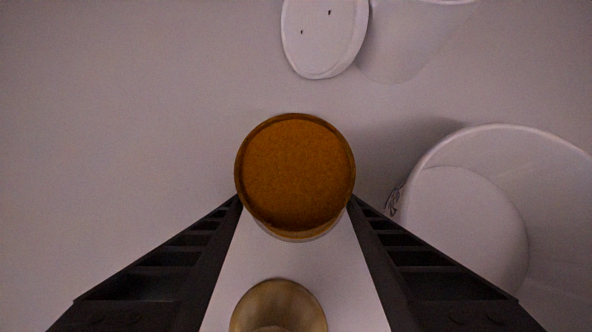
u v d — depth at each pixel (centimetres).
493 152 19.1
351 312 20.3
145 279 9.0
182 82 26.8
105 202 23.5
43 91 27.1
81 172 24.4
